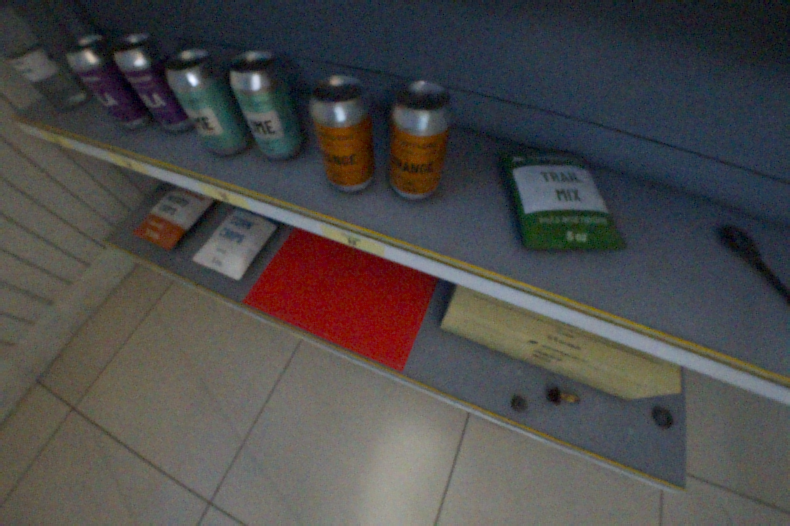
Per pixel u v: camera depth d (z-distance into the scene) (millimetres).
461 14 320
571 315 307
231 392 684
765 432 619
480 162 403
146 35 364
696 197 374
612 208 364
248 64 313
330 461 616
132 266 848
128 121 435
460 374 567
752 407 646
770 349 273
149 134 447
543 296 309
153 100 393
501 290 322
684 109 305
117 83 392
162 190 813
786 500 552
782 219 348
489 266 324
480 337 563
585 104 346
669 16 250
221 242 660
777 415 635
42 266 639
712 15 237
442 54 365
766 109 271
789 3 208
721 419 637
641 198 372
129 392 683
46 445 621
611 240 314
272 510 573
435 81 399
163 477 597
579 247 312
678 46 265
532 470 603
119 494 580
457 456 619
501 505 574
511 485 591
